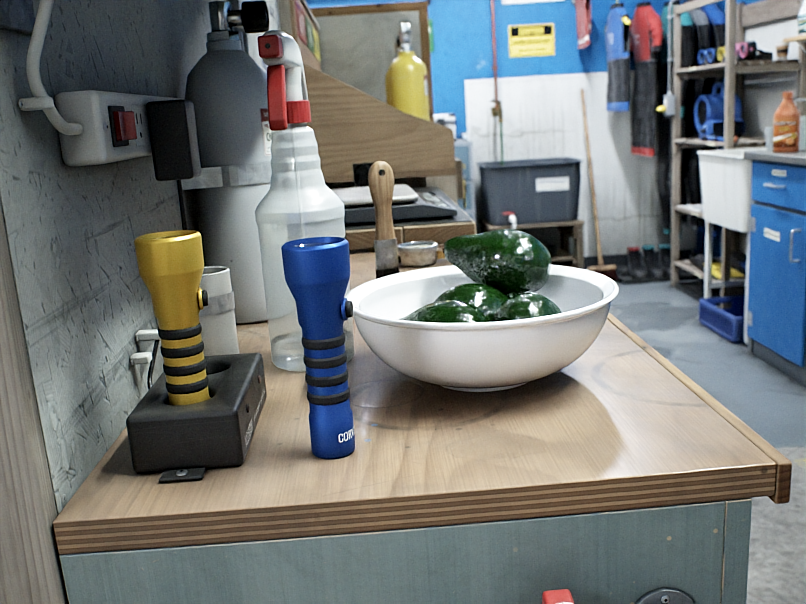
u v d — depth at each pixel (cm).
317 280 55.3
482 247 78.8
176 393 59.7
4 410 50.0
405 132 224.3
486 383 66.8
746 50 400.3
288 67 75.1
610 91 512.5
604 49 525.5
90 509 53.6
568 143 538.2
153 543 52.8
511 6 516.3
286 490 54.7
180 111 70.0
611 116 535.4
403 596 54.6
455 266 85.8
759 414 290.3
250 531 52.9
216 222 98.0
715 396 310.8
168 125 70.2
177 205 93.9
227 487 55.7
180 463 58.3
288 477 56.7
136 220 77.1
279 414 69.0
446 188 228.5
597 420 63.2
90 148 58.6
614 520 54.0
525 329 63.1
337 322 57.2
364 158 225.4
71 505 54.3
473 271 79.7
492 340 63.1
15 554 52.3
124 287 72.0
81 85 64.3
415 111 228.2
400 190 165.5
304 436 63.9
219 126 94.9
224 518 52.6
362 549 53.6
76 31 63.9
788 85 418.7
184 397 59.7
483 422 64.4
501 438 61.0
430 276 84.4
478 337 63.0
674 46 461.5
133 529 52.5
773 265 328.1
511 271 77.4
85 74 65.4
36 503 51.5
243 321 100.5
